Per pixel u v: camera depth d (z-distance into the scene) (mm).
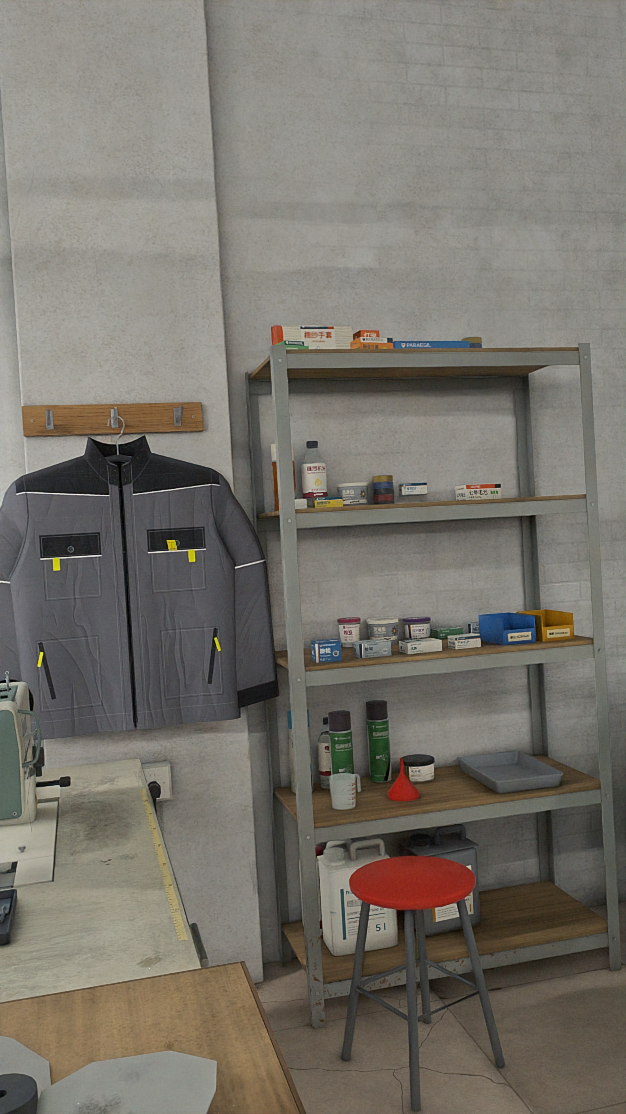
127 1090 789
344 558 2849
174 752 2608
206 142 2611
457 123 2924
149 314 2578
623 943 2797
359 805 2557
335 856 2584
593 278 3048
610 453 3070
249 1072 865
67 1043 934
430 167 2904
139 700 2470
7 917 1336
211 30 2731
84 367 2536
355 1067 2230
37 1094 780
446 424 2926
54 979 1141
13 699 1662
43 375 2510
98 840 1672
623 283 3075
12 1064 872
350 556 2854
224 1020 961
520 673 2999
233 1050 904
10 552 2397
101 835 1700
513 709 2994
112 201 2550
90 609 2441
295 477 2808
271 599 2794
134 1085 793
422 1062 2235
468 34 2930
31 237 2499
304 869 2405
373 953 2560
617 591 3082
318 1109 2075
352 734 2862
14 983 1136
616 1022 2362
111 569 2443
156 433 2586
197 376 2613
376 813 2476
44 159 2505
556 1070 2170
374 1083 2161
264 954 2801
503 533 2979
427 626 2799
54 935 1271
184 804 2617
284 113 2788
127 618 2458
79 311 2532
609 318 3064
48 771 2217
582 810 3059
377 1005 2516
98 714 2459
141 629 2469
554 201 3010
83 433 2520
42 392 2510
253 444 2762
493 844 2982
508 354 2534
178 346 2599
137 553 2460
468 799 2554
